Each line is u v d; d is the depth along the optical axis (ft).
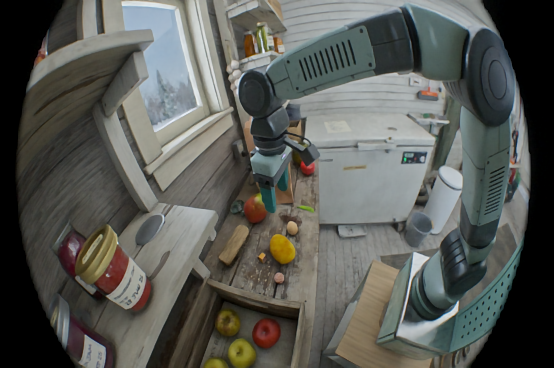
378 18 0.311
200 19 1.692
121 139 0.768
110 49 0.264
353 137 3.244
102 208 0.770
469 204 0.385
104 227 0.386
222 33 2.103
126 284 0.367
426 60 0.279
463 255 0.466
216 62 2.170
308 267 1.536
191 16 1.656
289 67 0.571
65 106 0.262
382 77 3.976
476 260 0.341
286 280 1.475
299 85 0.593
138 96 1.034
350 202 4.162
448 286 0.502
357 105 4.725
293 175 2.935
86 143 0.634
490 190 0.235
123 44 0.303
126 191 1.007
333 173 3.834
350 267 3.870
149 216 0.964
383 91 4.179
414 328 0.635
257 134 0.859
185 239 0.741
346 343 1.204
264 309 1.136
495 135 0.166
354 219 4.455
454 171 2.821
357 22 0.360
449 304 0.489
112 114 0.678
